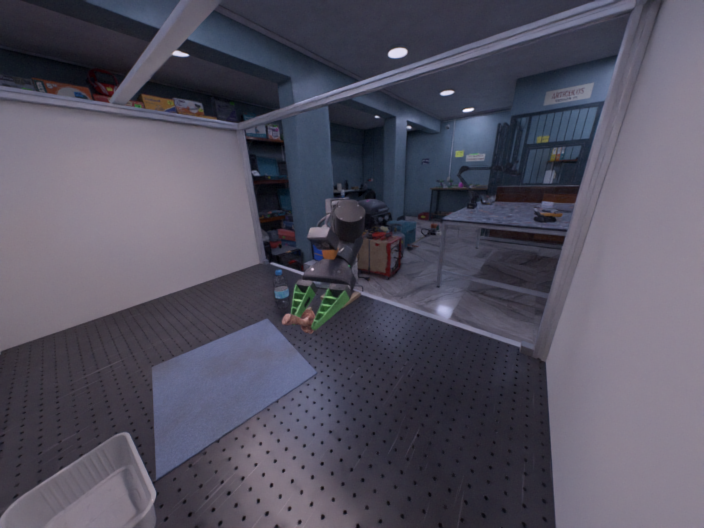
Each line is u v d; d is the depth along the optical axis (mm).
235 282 1204
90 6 1383
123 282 967
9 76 1816
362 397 549
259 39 2132
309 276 415
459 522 347
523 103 3540
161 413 527
